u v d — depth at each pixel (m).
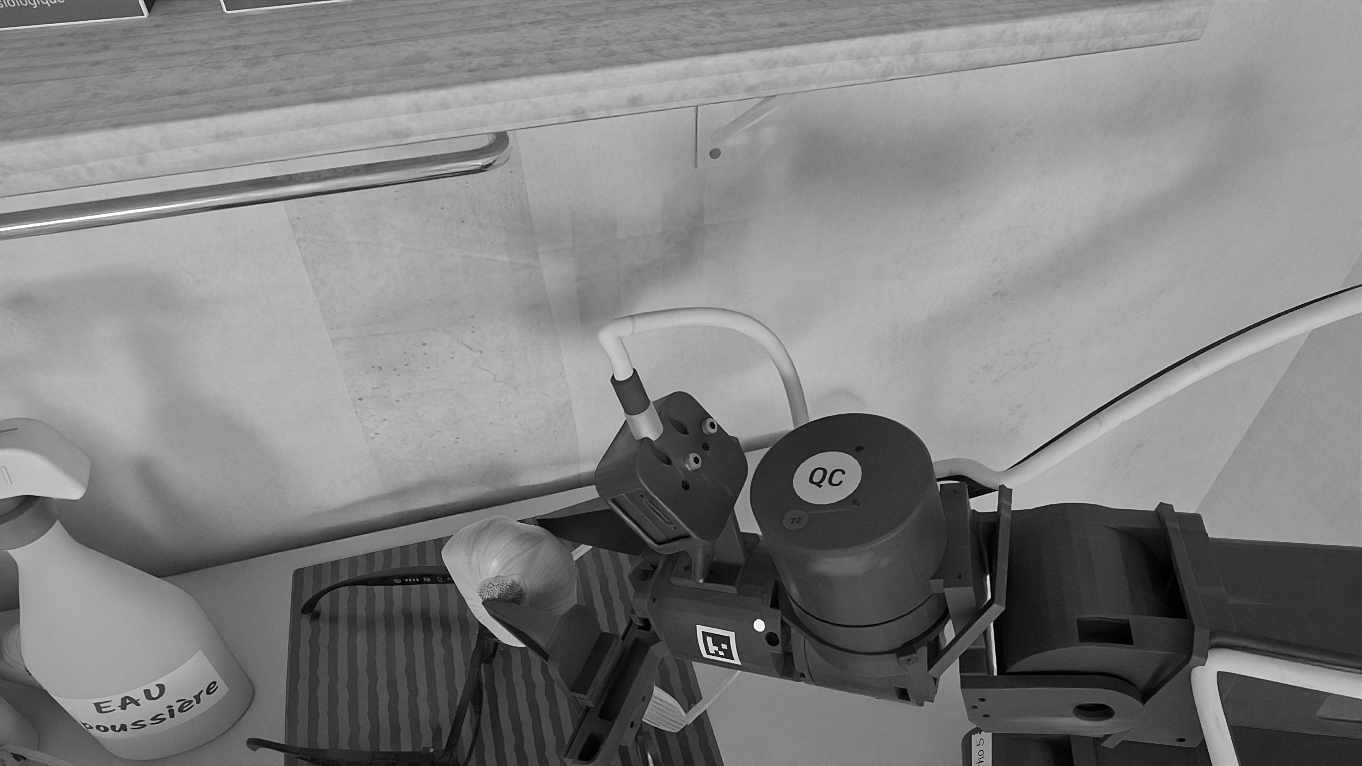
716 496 0.334
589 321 0.635
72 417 0.571
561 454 0.719
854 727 0.584
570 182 0.555
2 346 0.525
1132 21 0.334
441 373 0.628
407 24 0.315
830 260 0.659
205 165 0.276
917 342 0.747
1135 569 0.310
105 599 0.479
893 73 0.321
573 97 0.294
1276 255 0.802
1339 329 0.872
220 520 0.666
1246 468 1.014
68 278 0.508
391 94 0.278
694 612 0.362
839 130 0.584
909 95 0.581
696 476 0.331
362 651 0.622
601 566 0.673
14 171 0.261
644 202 0.580
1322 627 0.288
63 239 0.492
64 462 0.424
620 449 0.328
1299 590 0.298
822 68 0.312
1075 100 0.621
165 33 0.309
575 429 0.705
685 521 0.320
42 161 0.262
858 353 0.736
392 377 0.619
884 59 0.316
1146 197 0.706
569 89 0.291
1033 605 0.309
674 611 0.366
